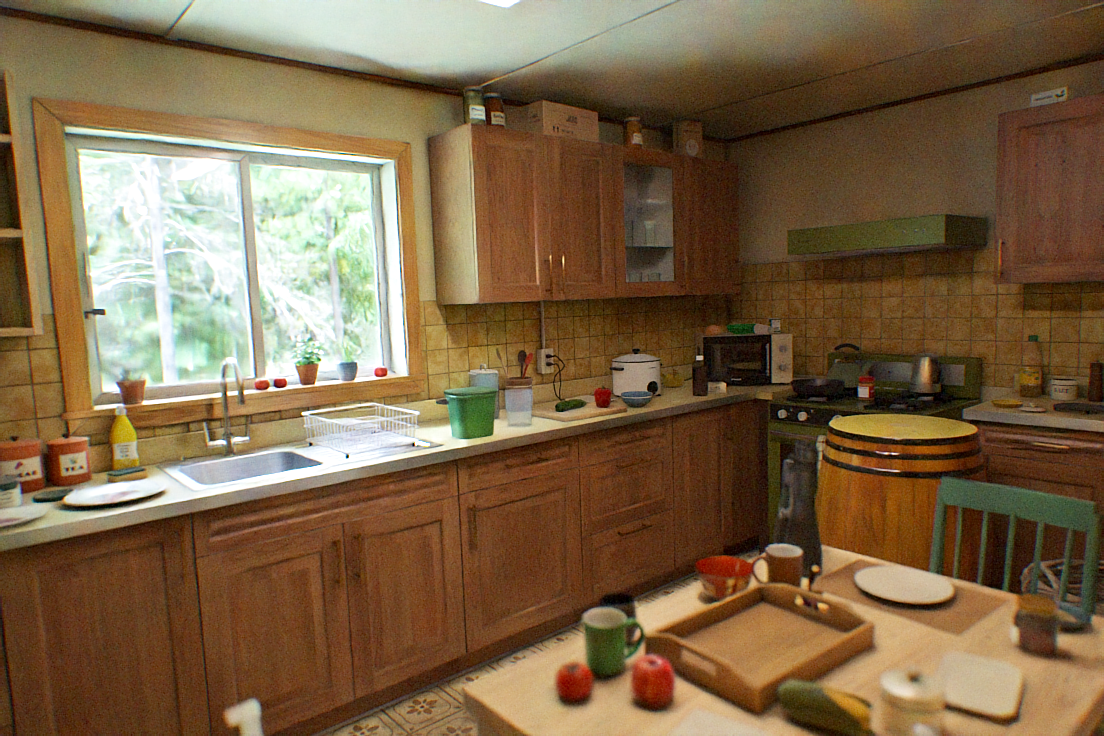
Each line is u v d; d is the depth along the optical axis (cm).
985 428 298.2
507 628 284.0
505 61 283.6
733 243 404.4
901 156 369.0
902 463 253.1
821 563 173.2
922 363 345.4
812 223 409.5
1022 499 193.0
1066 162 289.0
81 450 225.2
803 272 416.8
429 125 314.0
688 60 290.6
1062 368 324.9
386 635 249.7
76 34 230.5
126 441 236.5
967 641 138.6
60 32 227.8
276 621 224.5
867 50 286.2
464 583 269.4
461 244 301.6
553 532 296.8
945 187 354.6
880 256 382.2
